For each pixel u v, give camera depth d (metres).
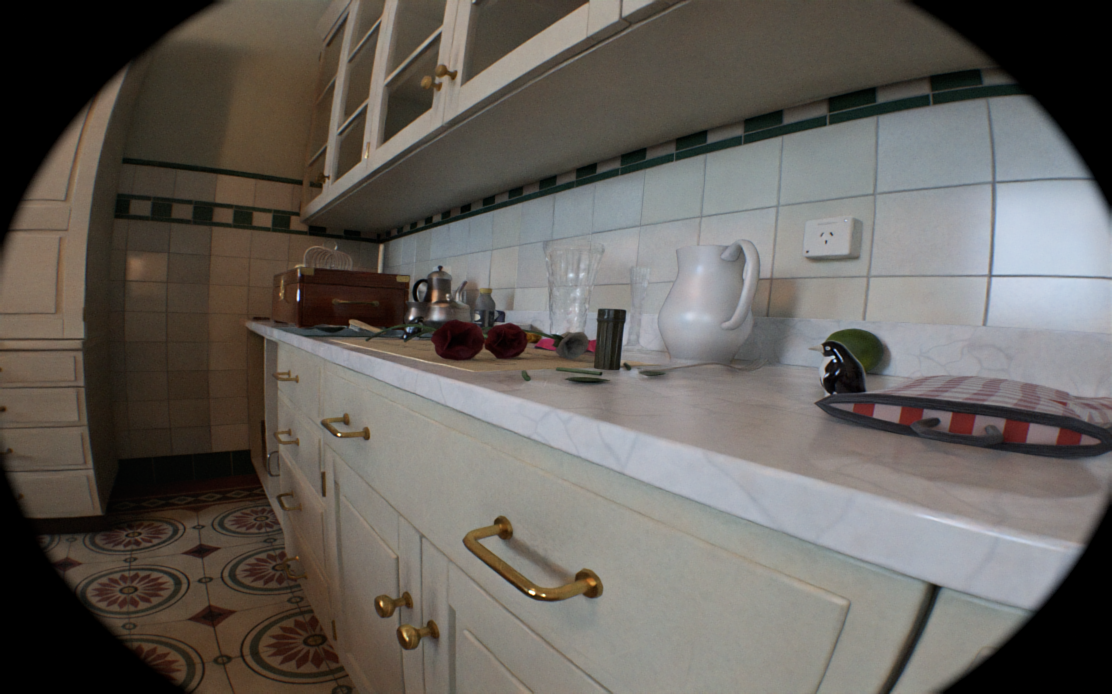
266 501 1.783
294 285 1.207
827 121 0.695
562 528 0.287
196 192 1.788
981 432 0.220
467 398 0.359
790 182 0.748
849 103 0.664
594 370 0.506
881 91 0.626
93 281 1.351
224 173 1.831
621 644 0.249
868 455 0.200
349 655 0.777
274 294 1.489
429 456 0.437
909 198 0.615
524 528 0.319
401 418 0.490
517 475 0.325
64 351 1.213
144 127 1.625
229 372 1.967
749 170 0.804
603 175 1.084
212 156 1.801
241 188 1.885
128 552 1.263
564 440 0.270
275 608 1.107
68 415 1.232
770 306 0.784
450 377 0.394
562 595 0.252
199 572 1.224
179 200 1.757
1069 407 0.254
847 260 0.687
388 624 0.581
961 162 0.559
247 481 1.988
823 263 0.715
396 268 2.101
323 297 1.208
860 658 0.157
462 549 0.391
